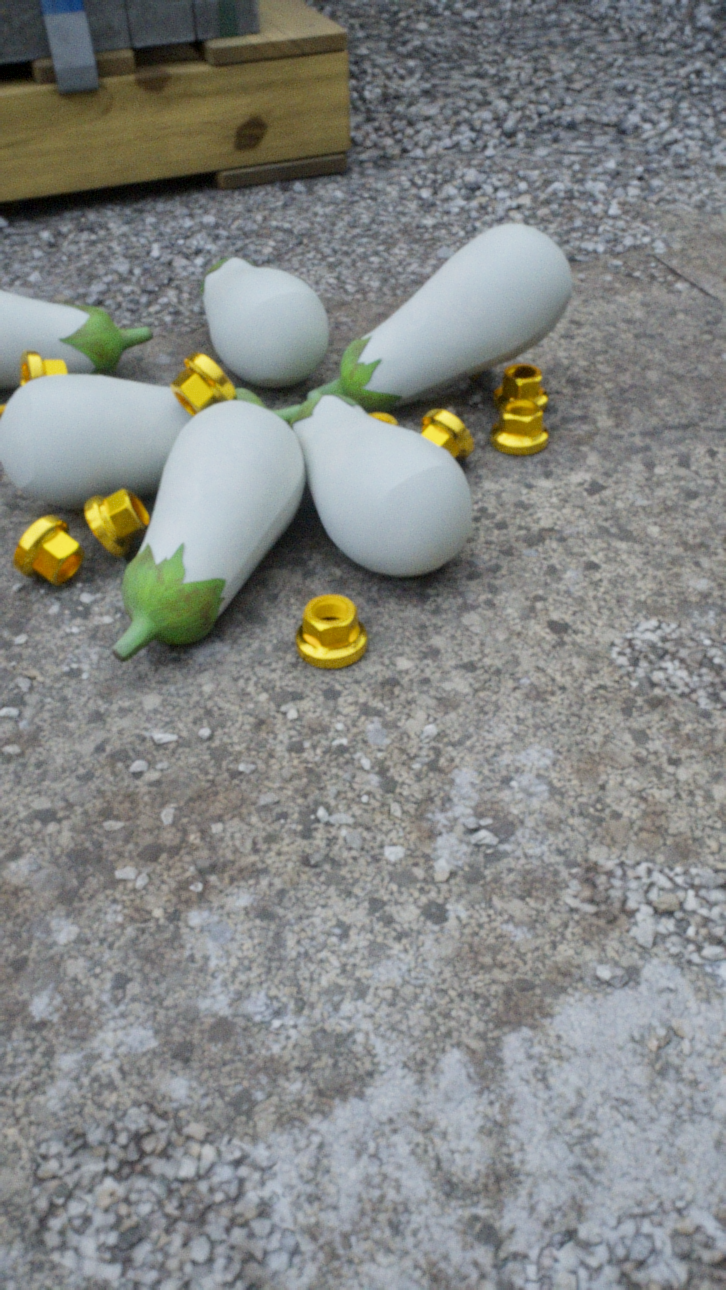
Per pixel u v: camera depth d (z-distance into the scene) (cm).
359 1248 35.3
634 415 73.7
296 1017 41.6
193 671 55.9
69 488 62.4
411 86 132.4
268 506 58.6
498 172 110.0
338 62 104.4
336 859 46.8
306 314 72.4
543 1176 36.9
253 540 57.7
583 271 91.2
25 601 60.5
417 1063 40.0
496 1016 41.3
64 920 44.8
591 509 65.7
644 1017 41.1
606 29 151.7
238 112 103.9
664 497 66.4
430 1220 35.9
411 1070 39.8
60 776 50.7
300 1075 39.8
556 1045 40.4
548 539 63.5
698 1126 38.0
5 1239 35.8
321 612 56.6
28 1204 36.7
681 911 44.7
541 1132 38.0
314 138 107.8
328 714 53.4
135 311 88.1
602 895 45.4
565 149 115.6
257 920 44.6
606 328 83.4
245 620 58.8
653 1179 36.7
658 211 100.7
